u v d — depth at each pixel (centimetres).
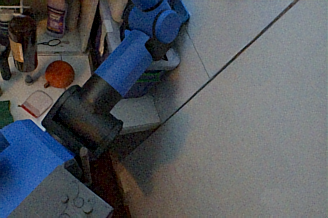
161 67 69.3
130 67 44.5
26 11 82.2
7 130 34.1
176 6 73.3
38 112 68.1
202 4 63.6
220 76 60.9
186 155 78.9
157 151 98.1
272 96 47.2
